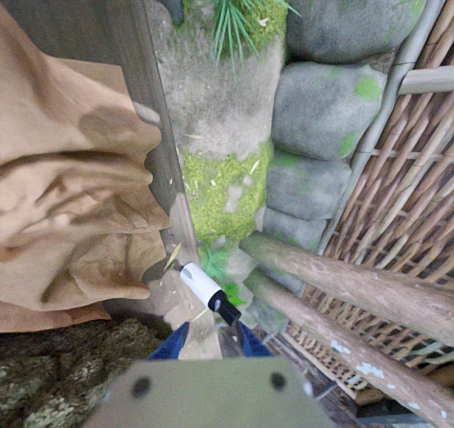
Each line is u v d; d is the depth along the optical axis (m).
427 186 0.649
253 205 0.972
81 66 0.132
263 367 0.069
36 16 0.110
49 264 0.119
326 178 0.797
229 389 0.057
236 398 0.054
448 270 0.713
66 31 0.121
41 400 0.119
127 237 0.208
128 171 0.165
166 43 0.552
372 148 0.700
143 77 0.165
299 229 1.015
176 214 0.264
